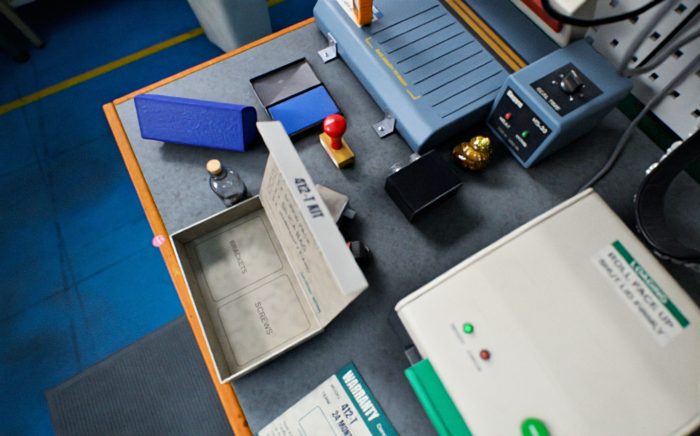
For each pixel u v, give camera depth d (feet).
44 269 4.335
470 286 0.974
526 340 0.906
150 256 4.403
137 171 1.666
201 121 1.569
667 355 0.871
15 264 4.358
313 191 1.064
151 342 4.014
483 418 0.908
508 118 1.557
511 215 1.589
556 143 1.514
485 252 0.985
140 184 1.640
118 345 4.009
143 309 4.160
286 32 2.010
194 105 1.539
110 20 5.940
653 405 0.826
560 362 0.879
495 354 0.924
